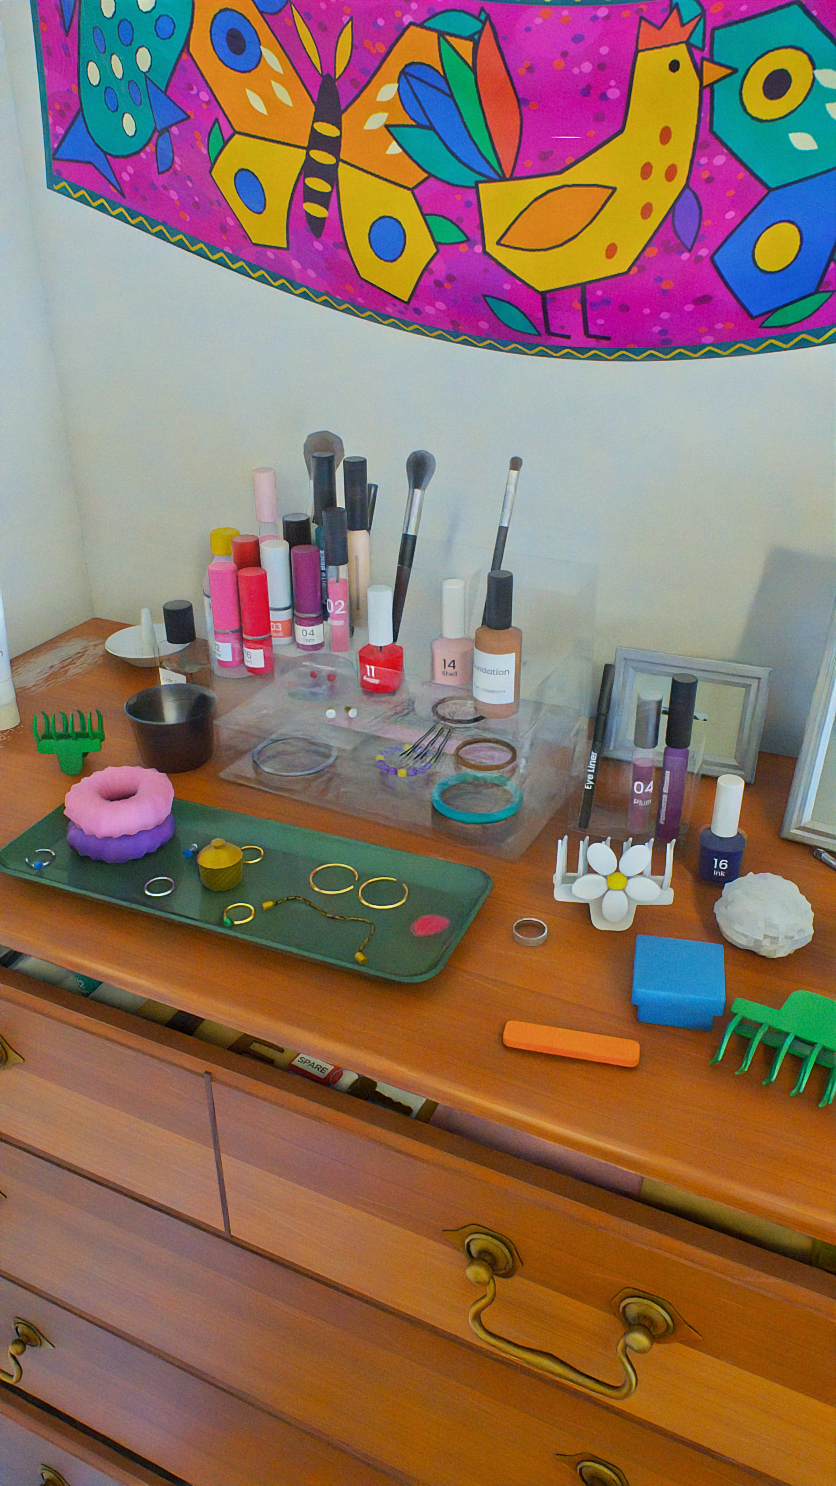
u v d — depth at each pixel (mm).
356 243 882
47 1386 1018
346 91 863
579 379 882
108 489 1143
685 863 778
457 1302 651
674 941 659
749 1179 542
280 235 918
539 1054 617
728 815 733
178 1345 854
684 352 833
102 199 998
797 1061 611
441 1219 624
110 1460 1010
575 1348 621
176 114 909
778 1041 611
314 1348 768
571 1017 643
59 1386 1006
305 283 940
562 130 809
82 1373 971
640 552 923
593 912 709
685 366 843
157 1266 815
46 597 1158
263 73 883
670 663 870
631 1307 581
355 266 895
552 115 805
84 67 949
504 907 735
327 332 960
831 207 731
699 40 735
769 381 822
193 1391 893
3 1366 1042
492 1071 606
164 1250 800
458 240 854
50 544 1148
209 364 1025
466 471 959
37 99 984
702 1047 621
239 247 956
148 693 914
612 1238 569
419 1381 728
